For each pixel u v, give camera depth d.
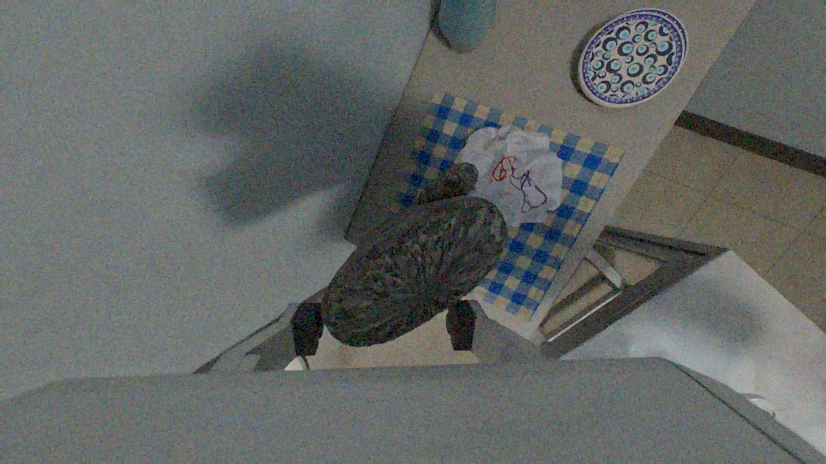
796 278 0.870
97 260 0.123
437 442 0.053
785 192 0.851
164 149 0.126
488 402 0.061
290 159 0.213
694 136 0.895
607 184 0.306
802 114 0.646
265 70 0.156
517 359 0.084
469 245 0.077
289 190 0.231
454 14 0.260
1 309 0.101
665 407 0.061
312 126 0.219
